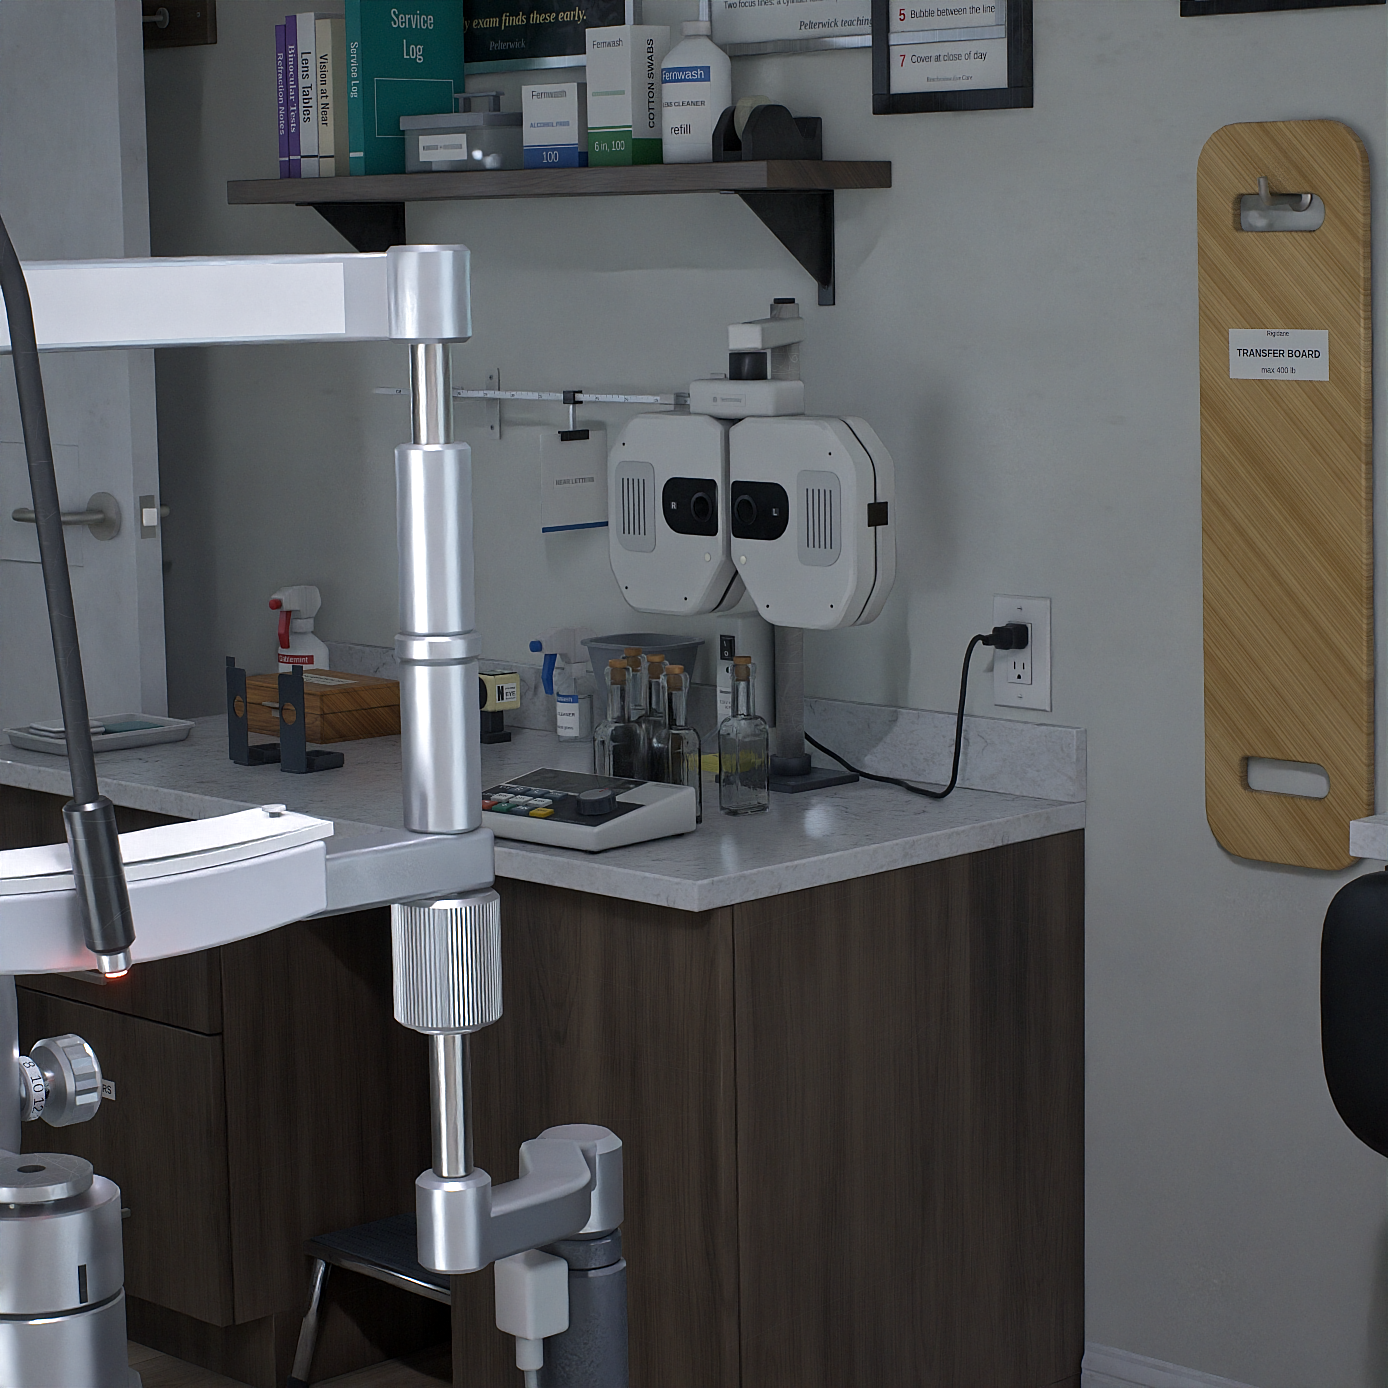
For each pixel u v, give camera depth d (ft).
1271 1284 11.648
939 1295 11.662
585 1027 11.245
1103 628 11.861
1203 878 11.669
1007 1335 11.947
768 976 10.914
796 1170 11.088
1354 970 8.970
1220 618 11.378
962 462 12.238
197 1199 12.937
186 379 15.487
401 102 13.595
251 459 15.206
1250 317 11.124
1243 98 11.196
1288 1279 11.594
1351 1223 11.381
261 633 15.293
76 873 3.172
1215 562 11.361
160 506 14.733
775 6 12.598
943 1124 11.598
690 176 12.125
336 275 3.497
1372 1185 11.304
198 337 3.436
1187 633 11.603
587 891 10.997
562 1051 11.341
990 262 12.042
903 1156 11.463
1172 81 11.393
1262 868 11.486
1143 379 11.618
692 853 11.115
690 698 13.266
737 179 11.962
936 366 12.275
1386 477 10.963
